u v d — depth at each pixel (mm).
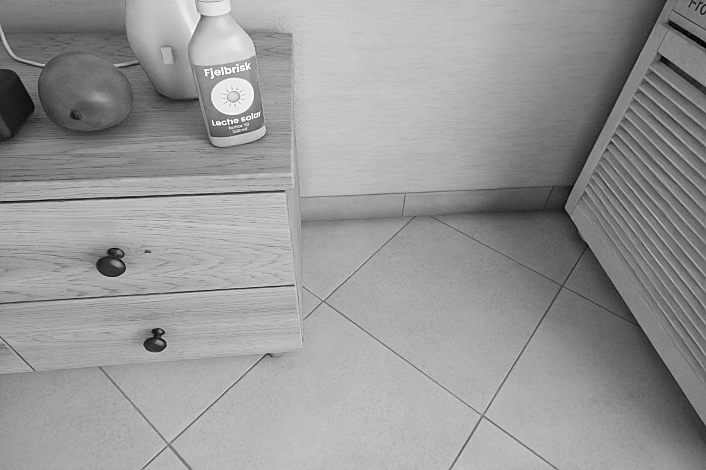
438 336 945
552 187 1188
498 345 934
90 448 769
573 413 838
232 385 857
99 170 510
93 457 760
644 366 911
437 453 780
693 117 754
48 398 828
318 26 833
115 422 801
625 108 910
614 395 866
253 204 546
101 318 679
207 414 815
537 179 1166
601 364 911
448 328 960
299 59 874
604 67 954
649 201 868
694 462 784
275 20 817
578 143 1094
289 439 788
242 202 542
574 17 870
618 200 959
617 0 856
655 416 839
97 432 788
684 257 794
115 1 770
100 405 822
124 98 537
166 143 551
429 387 864
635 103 894
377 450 780
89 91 506
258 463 760
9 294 619
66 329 690
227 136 536
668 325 836
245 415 816
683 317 801
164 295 655
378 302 1002
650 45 837
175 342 747
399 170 1097
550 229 1187
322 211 1162
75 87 501
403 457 773
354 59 885
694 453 795
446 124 1015
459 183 1148
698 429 825
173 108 609
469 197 1180
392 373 883
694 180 760
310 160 1049
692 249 778
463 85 950
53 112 514
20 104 547
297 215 838
